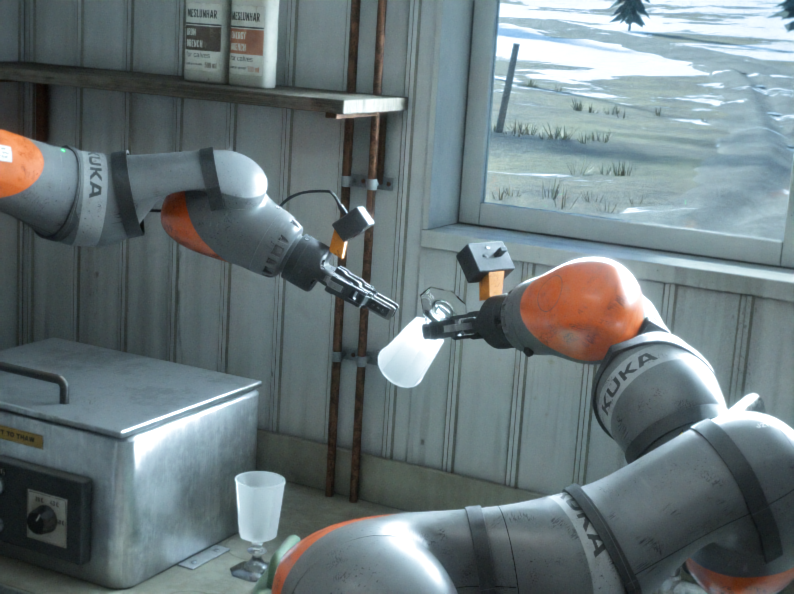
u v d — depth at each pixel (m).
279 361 2.523
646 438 1.518
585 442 2.256
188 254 2.590
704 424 1.391
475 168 2.396
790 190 2.145
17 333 2.808
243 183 1.968
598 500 1.354
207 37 2.326
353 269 2.423
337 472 2.477
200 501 2.156
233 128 2.494
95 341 2.732
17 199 1.854
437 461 2.400
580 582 1.310
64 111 2.681
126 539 2.010
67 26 2.646
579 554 1.313
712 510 1.338
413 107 2.316
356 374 2.403
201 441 2.133
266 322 2.529
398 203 2.355
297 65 2.414
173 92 2.276
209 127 2.523
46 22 2.669
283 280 2.493
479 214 2.408
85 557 2.019
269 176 2.477
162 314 2.641
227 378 2.272
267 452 2.544
